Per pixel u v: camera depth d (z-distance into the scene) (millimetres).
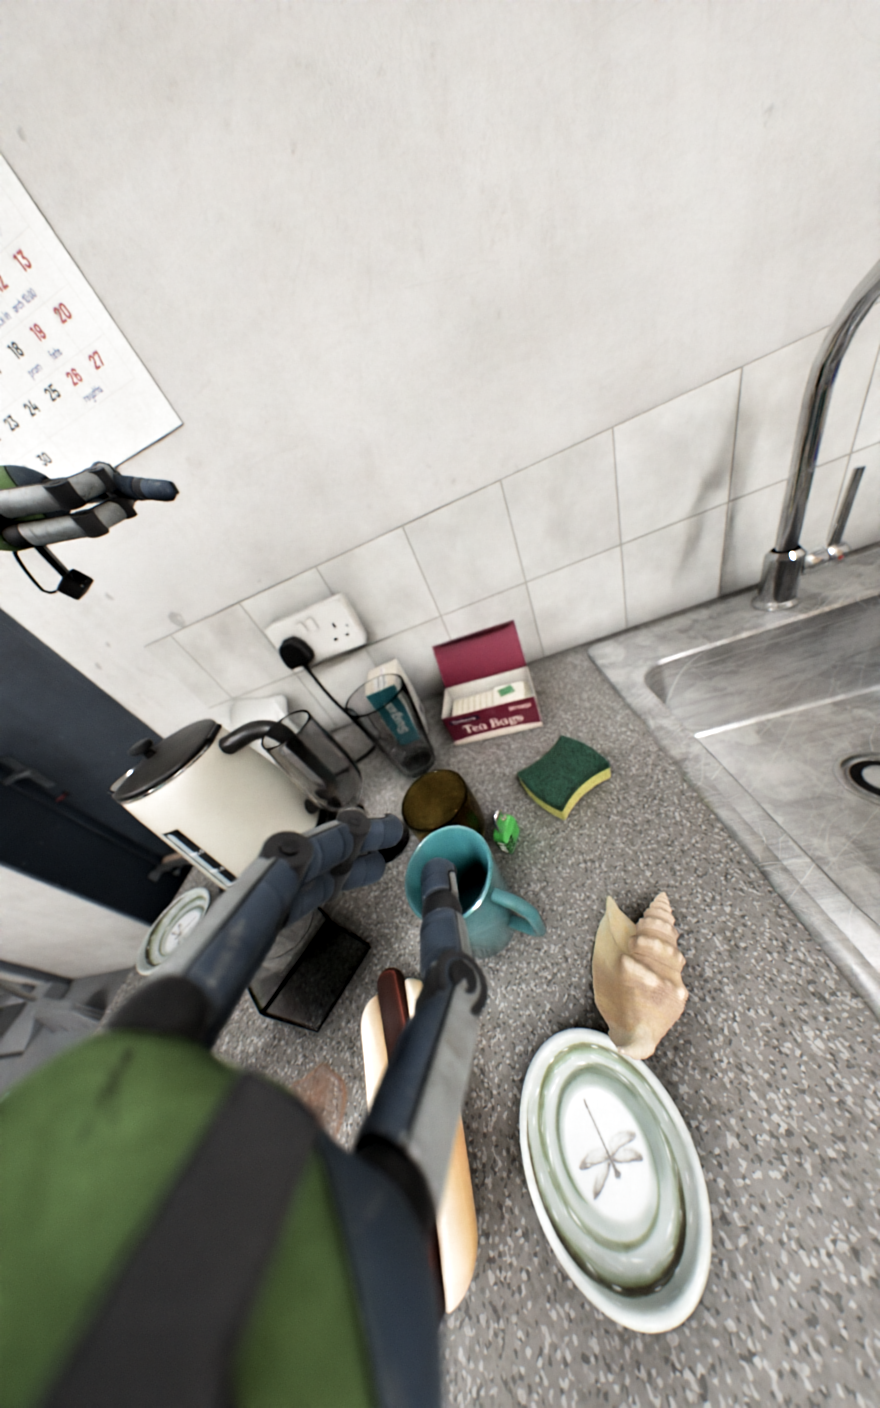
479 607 550
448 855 321
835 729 482
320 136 295
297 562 508
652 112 292
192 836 357
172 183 308
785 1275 153
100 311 351
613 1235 171
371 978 314
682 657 482
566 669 559
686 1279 151
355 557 498
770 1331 146
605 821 342
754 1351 145
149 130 291
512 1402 155
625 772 375
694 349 381
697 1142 187
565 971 264
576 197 318
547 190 315
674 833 310
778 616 464
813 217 328
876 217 329
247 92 282
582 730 446
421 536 484
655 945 230
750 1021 212
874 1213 156
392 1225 55
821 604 451
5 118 286
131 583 520
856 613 446
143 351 371
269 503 461
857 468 390
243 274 340
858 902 345
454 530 480
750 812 297
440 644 533
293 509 466
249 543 490
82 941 1357
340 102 286
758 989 220
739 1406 138
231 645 579
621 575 524
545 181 312
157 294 347
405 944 325
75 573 327
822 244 338
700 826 306
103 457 424
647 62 279
